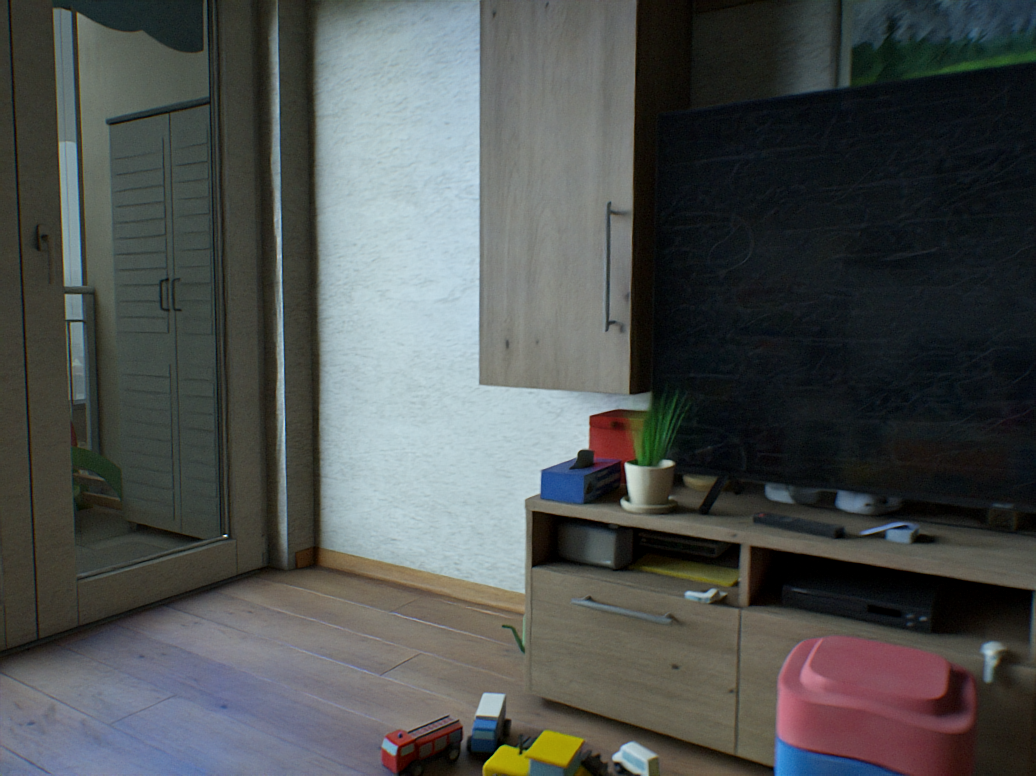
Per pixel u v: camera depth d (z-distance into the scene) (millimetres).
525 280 2023
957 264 1541
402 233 2679
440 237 2594
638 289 1898
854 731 1188
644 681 1742
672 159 1833
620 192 1867
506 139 2025
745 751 1630
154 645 2243
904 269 1591
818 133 1660
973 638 1473
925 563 1423
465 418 2590
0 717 1837
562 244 1959
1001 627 1526
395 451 2761
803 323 1702
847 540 1538
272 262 2840
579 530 1889
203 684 2008
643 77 1861
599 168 1892
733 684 1634
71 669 2088
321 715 1856
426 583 2710
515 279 2039
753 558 1645
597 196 1899
